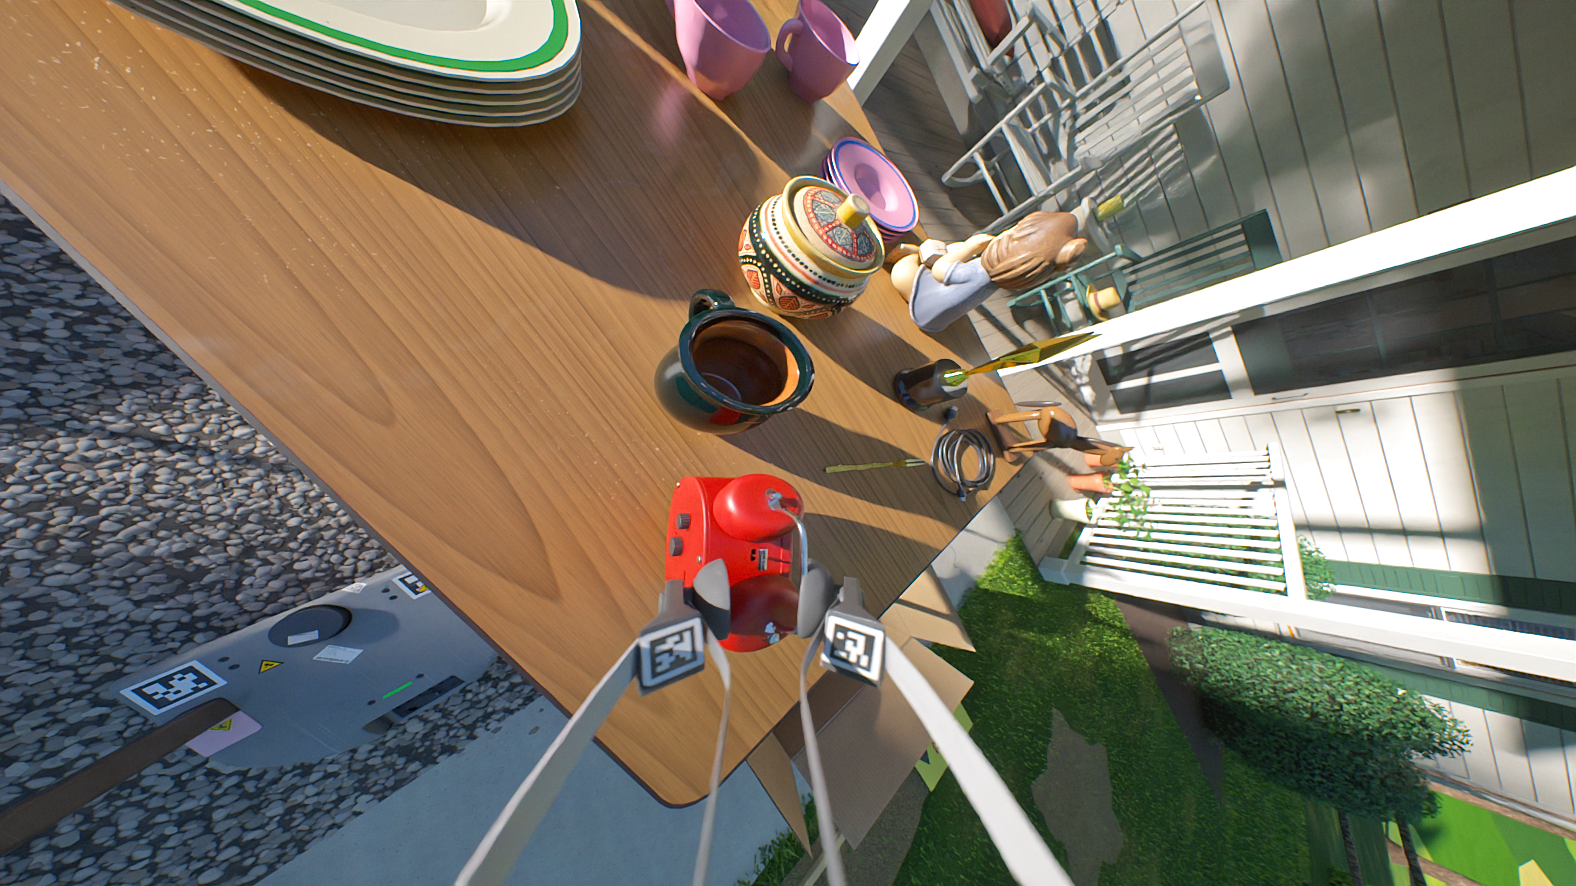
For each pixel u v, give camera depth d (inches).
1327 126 63.10
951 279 15.75
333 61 6.57
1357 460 83.95
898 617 37.39
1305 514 96.04
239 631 18.37
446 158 8.39
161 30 6.37
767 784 20.55
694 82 12.89
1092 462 106.30
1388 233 29.29
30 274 19.92
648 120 11.63
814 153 16.15
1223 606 56.55
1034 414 18.67
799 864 37.97
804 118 16.20
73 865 17.81
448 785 25.19
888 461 15.25
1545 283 58.62
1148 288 82.33
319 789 22.20
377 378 7.11
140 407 21.04
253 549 22.40
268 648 18.54
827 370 14.17
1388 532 87.46
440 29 7.69
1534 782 96.52
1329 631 48.72
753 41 12.58
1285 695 93.69
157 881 18.90
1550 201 24.67
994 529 71.78
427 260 7.87
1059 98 82.28
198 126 6.41
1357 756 99.21
